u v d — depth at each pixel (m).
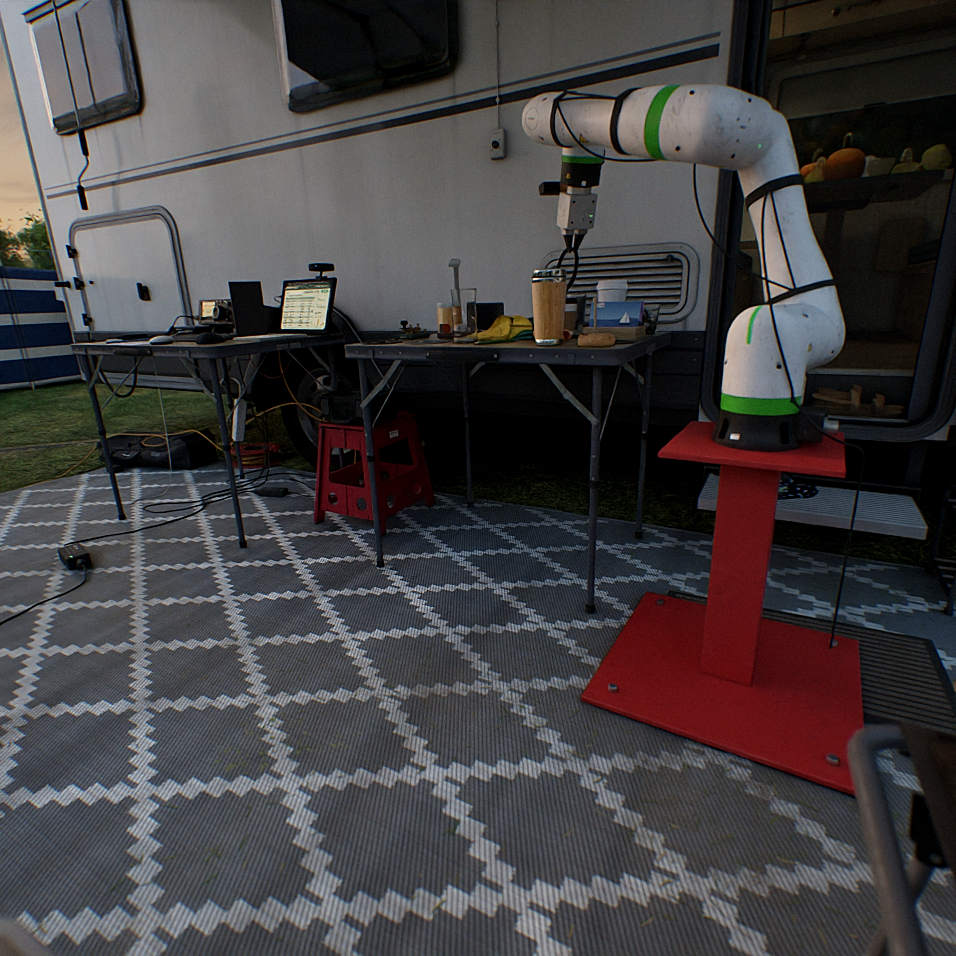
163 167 2.673
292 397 2.770
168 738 1.106
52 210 3.183
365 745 1.073
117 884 0.825
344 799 0.958
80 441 3.604
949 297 1.484
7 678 1.302
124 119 2.709
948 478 2.414
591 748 1.048
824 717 1.083
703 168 1.634
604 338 1.290
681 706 1.124
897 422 1.607
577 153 1.376
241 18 2.239
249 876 0.834
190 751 1.072
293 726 1.127
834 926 0.744
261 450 2.947
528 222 1.919
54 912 0.790
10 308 5.706
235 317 2.058
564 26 1.704
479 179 1.959
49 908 0.796
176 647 1.400
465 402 2.143
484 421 3.829
